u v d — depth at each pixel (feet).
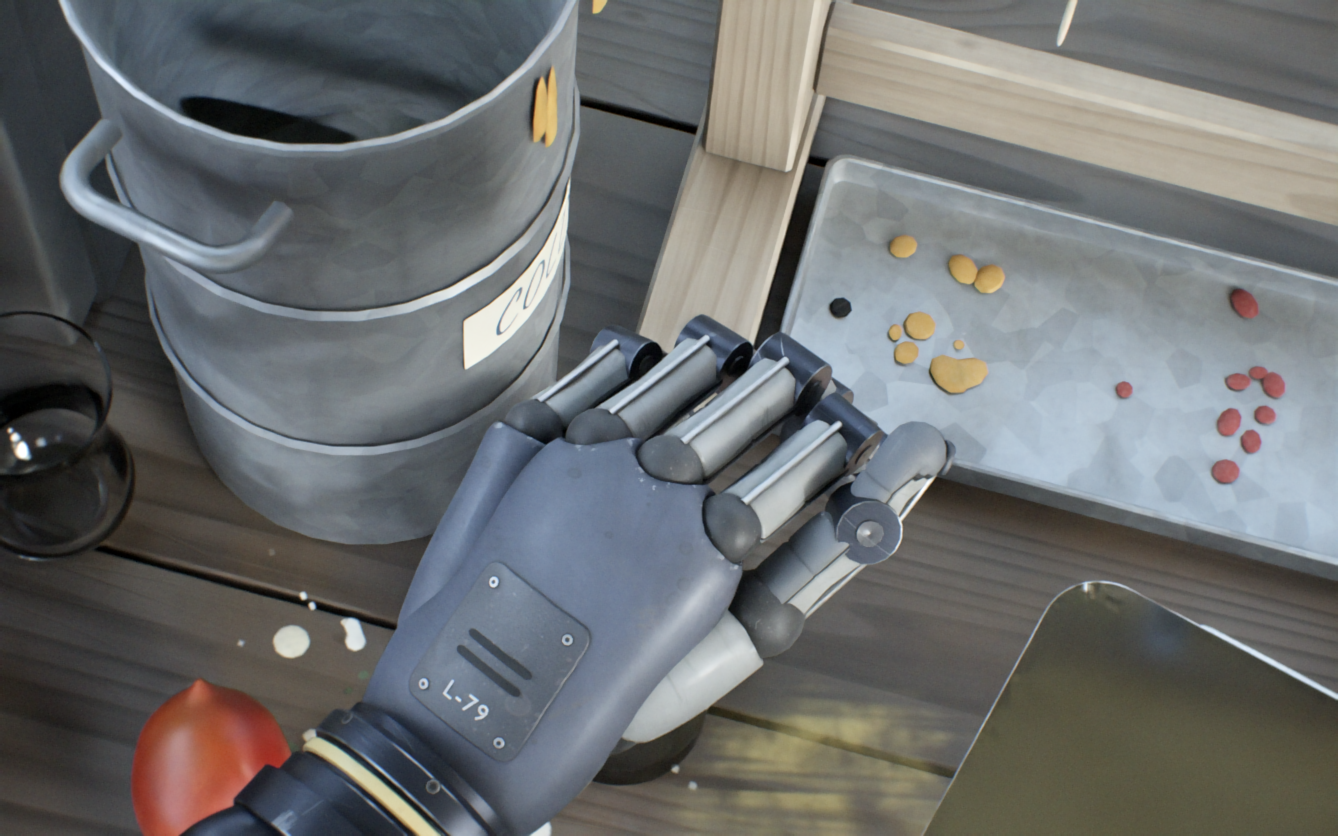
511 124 2.558
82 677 3.199
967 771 2.914
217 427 3.125
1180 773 2.927
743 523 2.168
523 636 2.173
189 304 2.837
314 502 3.180
